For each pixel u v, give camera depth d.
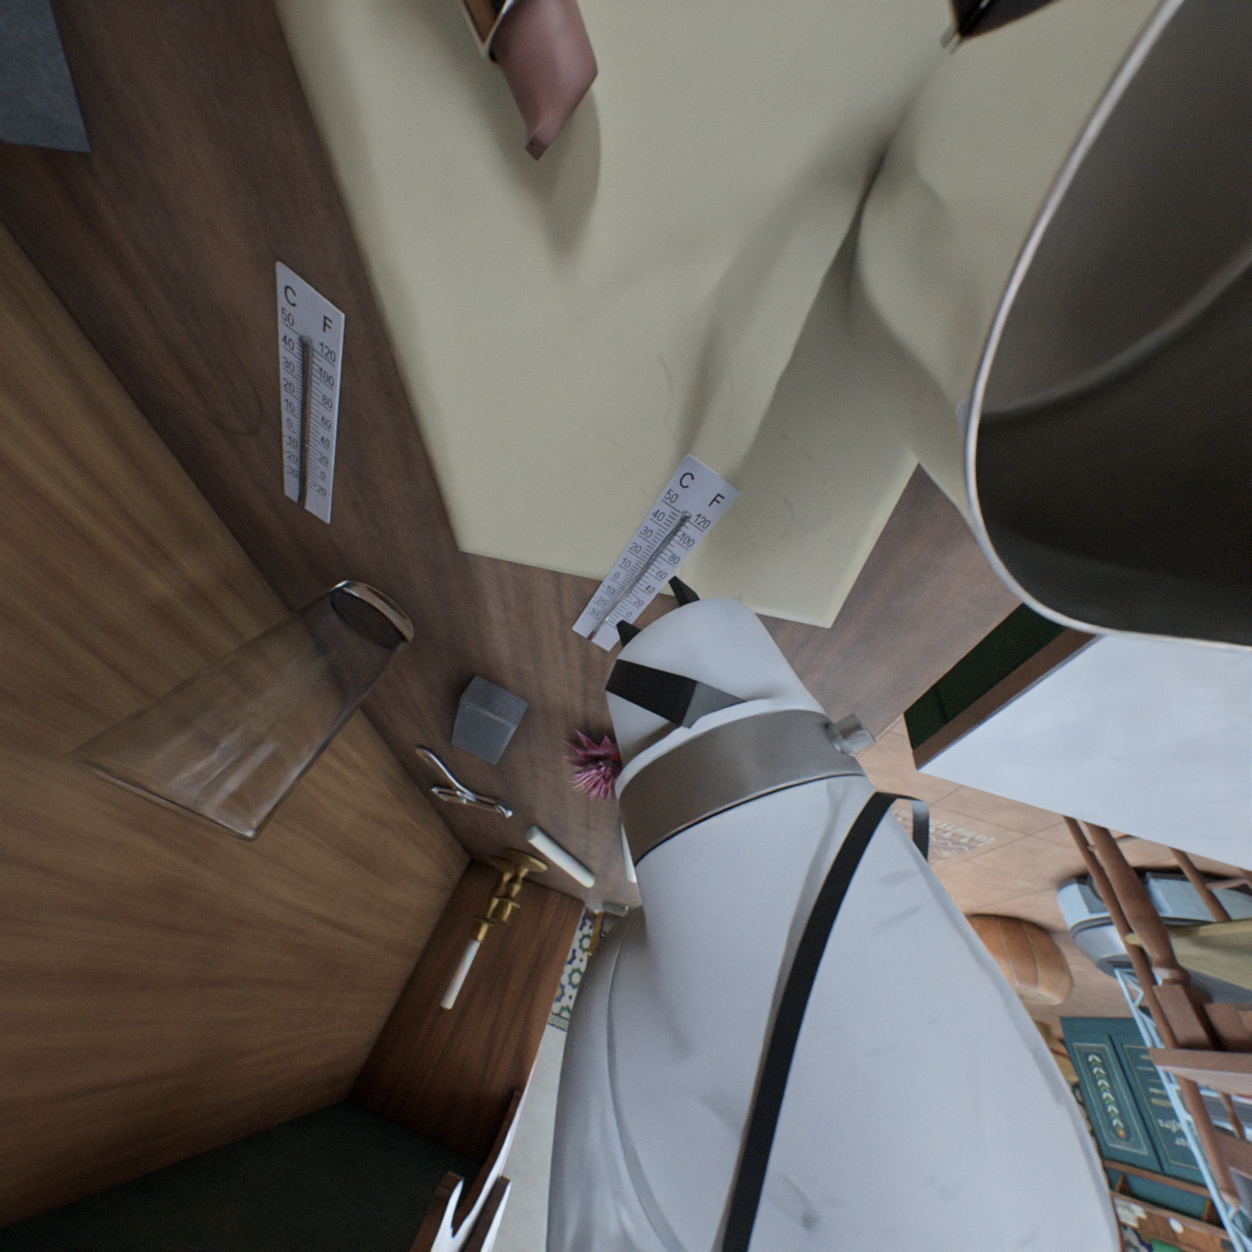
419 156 0.121
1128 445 0.092
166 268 0.167
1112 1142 2.695
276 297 0.163
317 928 0.482
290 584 0.313
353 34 0.108
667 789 0.106
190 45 0.119
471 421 0.175
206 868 0.334
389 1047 0.696
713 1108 0.076
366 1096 0.657
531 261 0.131
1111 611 0.055
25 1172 0.270
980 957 0.081
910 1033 0.066
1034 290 0.104
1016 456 0.105
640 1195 0.085
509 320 0.144
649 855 0.105
